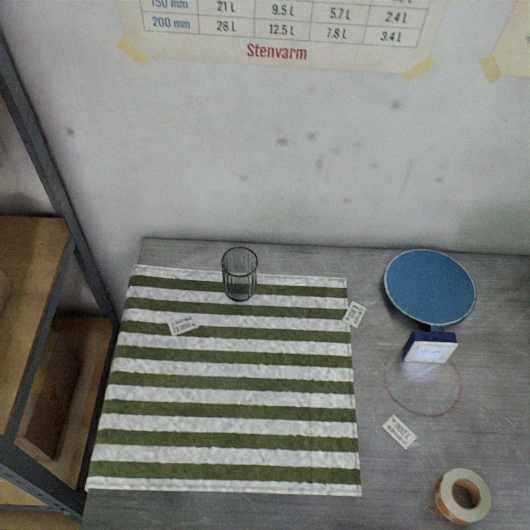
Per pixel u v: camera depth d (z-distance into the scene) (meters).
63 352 1.124
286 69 0.739
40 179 0.914
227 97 0.781
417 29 0.683
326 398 0.878
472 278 1.042
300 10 0.666
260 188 0.943
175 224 1.035
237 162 0.891
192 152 0.874
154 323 0.946
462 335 0.965
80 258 1.113
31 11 0.677
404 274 1.012
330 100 0.781
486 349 0.950
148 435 0.829
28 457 0.839
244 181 0.929
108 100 0.791
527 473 0.825
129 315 0.951
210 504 0.778
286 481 0.798
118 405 0.853
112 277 1.203
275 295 0.993
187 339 0.930
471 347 0.951
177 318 0.954
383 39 0.696
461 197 0.949
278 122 0.817
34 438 1.010
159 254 1.042
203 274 1.013
